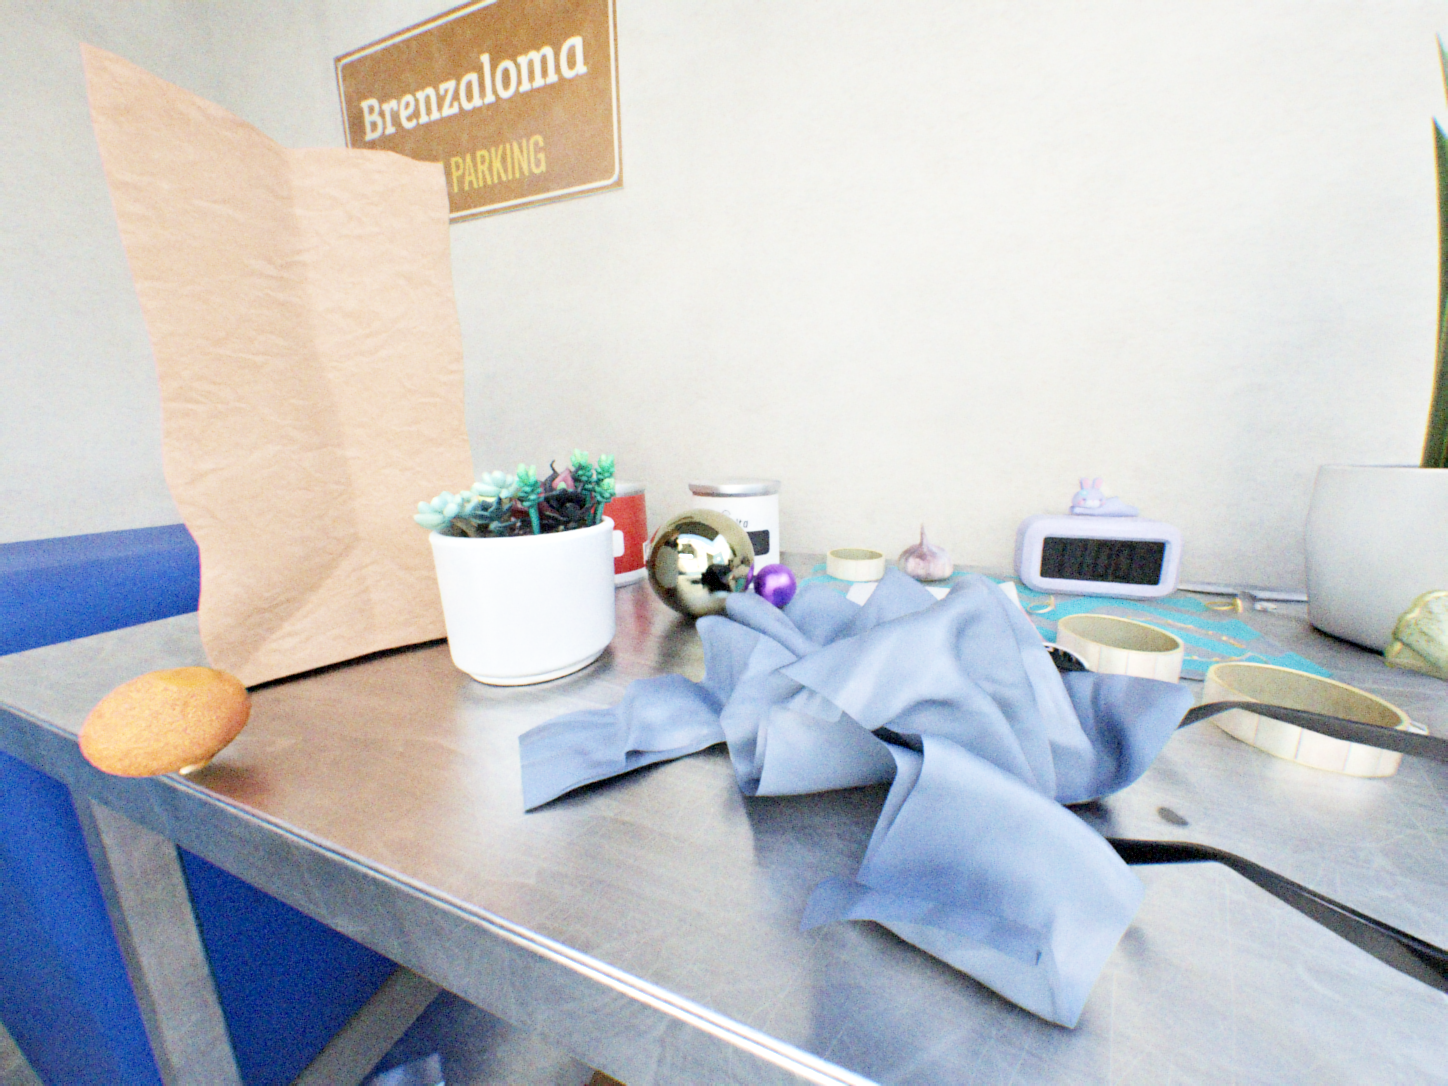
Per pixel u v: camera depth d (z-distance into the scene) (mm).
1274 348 470
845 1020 123
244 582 289
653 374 711
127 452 834
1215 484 505
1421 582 308
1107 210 495
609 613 332
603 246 702
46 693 292
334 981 767
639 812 194
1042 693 204
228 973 631
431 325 336
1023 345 542
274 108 882
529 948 146
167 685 206
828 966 136
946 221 547
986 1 499
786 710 184
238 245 272
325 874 183
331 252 305
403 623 353
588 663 324
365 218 308
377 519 339
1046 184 509
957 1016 124
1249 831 182
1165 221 481
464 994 164
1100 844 130
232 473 278
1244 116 448
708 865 169
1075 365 529
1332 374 459
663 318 689
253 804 199
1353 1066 113
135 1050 559
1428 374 437
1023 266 529
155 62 841
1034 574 465
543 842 179
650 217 668
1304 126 436
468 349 826
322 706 275
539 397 791
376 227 311
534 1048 623
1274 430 481
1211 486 507
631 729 229
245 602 289
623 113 655
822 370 625
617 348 724
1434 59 403
